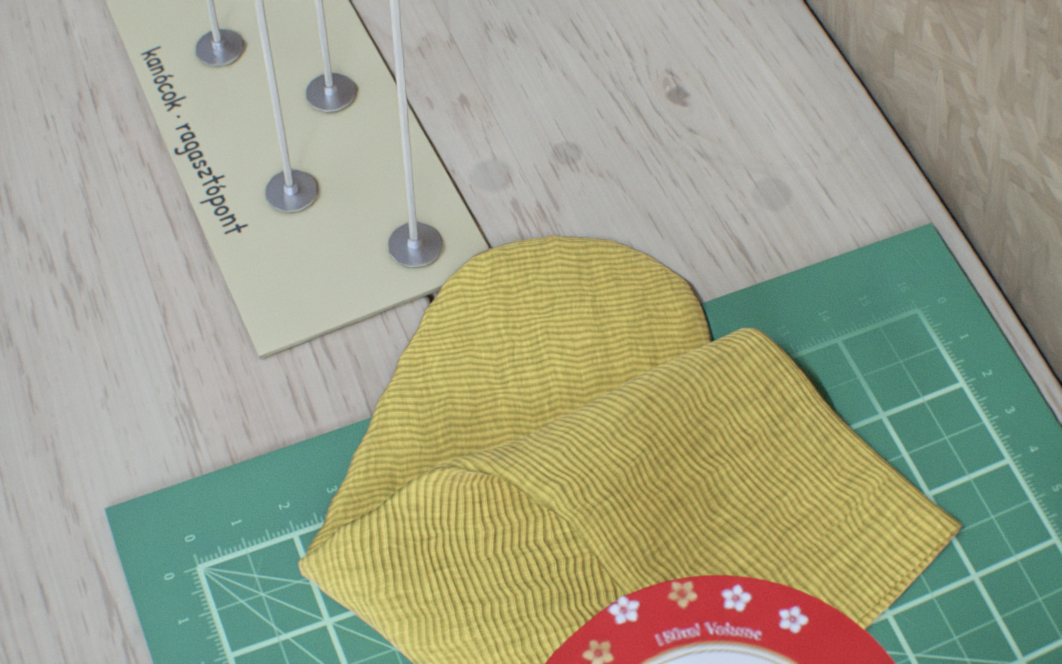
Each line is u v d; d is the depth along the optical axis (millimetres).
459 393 429
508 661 378
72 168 479
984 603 399
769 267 459
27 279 457
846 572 401
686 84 496
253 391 437
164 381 439
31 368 441
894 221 468
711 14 512
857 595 398
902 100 481
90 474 423
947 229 466
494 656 379
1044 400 435
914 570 403
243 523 413
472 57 502
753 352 425
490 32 507
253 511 414
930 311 447
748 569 399
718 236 465
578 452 401
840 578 400
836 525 408
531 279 451
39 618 400
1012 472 420
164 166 479
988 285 456
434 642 380
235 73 496
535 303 446
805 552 403
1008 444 424
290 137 482
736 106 491
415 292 452
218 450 427
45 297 454
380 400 429
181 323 449
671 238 464
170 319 449
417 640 381
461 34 507
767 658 276
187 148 480
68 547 411
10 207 471
